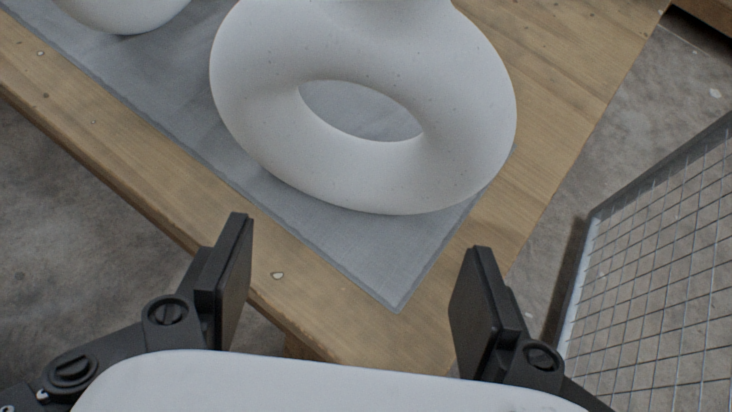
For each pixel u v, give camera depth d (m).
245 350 1.044
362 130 0.434
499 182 0.435
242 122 0.318
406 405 0.083
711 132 0.948
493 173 0.310
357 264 0.374
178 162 0.388
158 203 0.369
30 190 1.125
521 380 0.111
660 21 1.860
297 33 0.242
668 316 1.266
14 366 0.955
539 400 0.089
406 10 0.221
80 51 0.420
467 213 0.413
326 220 0.386
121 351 0.108
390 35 0.232
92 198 1.142
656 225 1.398
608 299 1.258
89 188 1.152
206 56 0.442
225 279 0.124
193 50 0.443
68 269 1.058
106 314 1.029
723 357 1.238
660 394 1.162
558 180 0.448
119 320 1.028
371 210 0.377
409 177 0.339
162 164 0.385
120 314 1.034
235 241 0.137
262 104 0.301
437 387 0.088
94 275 1.062
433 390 0.087
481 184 0.317
